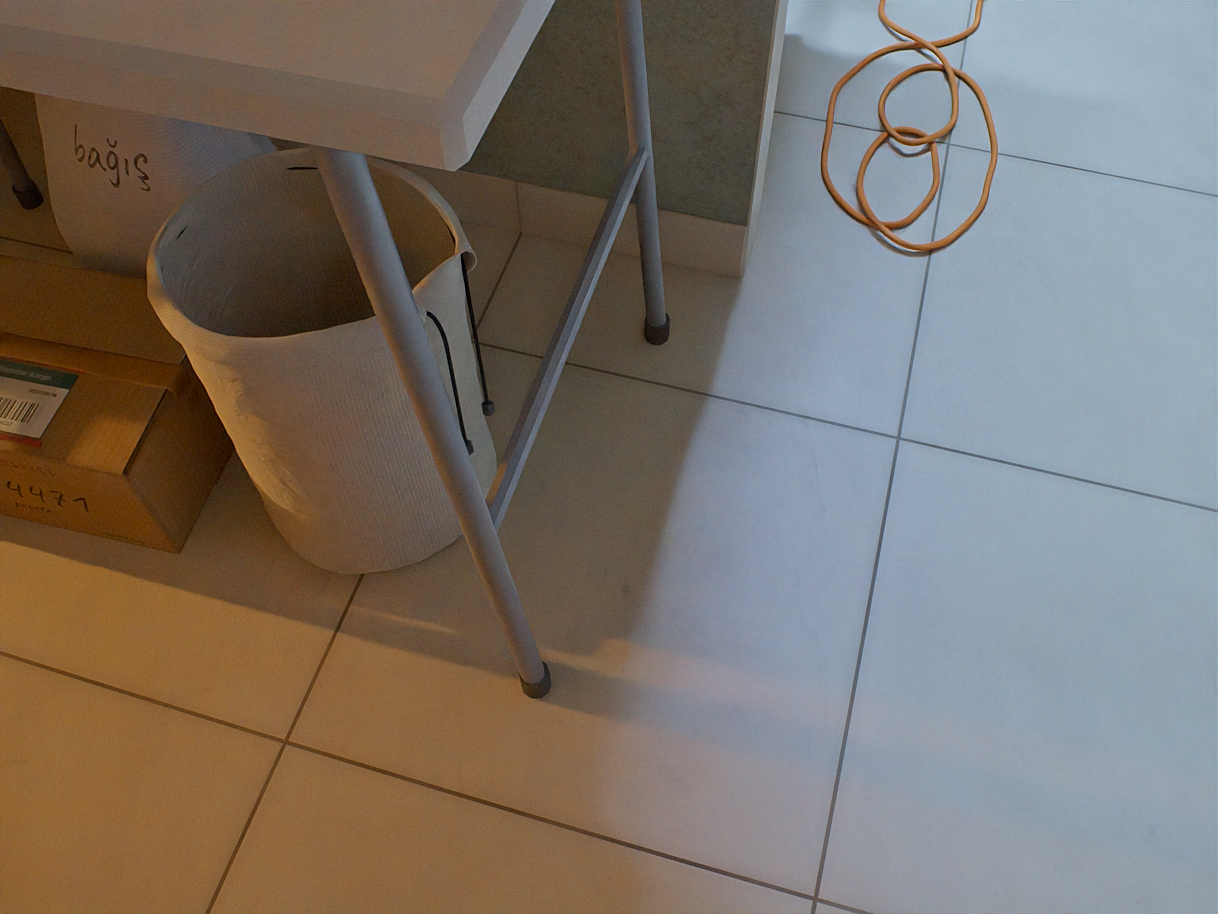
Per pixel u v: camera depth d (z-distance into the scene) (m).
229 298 0.961
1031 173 1.359
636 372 1.190
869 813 0.924
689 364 1.195
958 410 1.157
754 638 1.015
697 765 0.949
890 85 1.443
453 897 0.890
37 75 0.377
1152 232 1.301
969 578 1.047
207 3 0.373
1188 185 1.346
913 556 1.061
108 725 0.974
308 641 1.018
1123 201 1.330
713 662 1.002
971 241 1.294
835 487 1.105
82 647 1.016
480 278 1.269
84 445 0.964
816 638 1.014
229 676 0.999
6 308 1.055
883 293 1.250
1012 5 1.555
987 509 1.089
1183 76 1.465
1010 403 1.161
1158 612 1.024
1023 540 1.069
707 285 1.259
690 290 1.255
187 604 1.040
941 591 1.039
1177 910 0.876
